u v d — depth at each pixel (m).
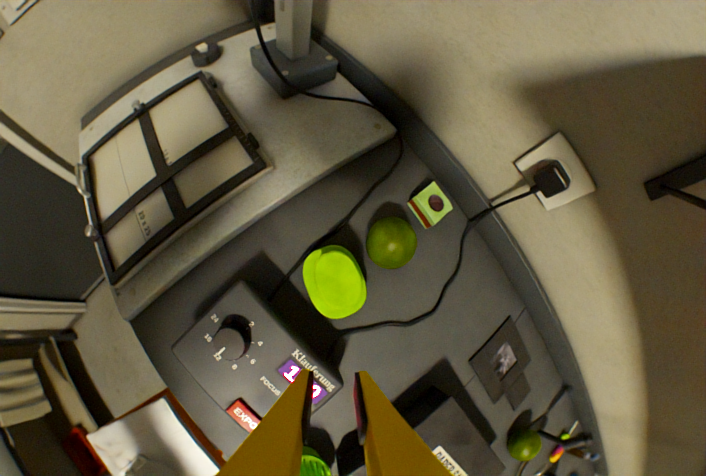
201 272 0.301
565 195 0.224
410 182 0.398
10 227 0.244
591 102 0.142
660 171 0.104
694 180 0.067
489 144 0.293
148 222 0.261
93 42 0.199
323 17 0.354
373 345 0.324
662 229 0.121
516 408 0.330
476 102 0.266
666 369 0.127
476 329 0.359
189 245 0.283
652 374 0.155
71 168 0.378
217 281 0.303
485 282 0.383
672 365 0.117
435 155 0.378
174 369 0.257
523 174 0.265
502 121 0.253
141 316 0.263
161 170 0.277
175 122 0.302
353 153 0.364
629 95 0.101
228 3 0.373
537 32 0.141
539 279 0.343
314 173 0.342
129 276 0.242
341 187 0.372
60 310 0.604
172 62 0.374
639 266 0.163
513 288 0.393
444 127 0.342
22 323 0.362
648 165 0.115
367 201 0.374
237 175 0.292
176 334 0.271
